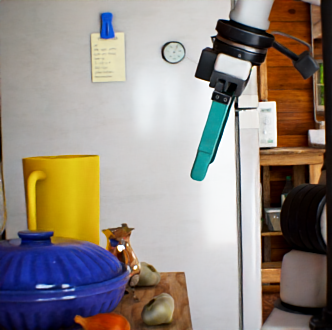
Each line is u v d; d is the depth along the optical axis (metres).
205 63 0.864
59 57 2.138
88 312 0.909
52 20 2.133
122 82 2.144
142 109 2.149
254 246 2.173
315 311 0.857
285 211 0.892
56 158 1.155
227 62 0.834
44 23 2.133
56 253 0.927
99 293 0.909
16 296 0.868
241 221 2.178
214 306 2.180
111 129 2.150
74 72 2.141
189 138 2.155
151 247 2.169
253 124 2.156
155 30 2.139
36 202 1.171
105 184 2.158
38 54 2.137
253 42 0.832
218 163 2.160
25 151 2.150
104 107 2.147
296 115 5.300
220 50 0.847
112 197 2.160
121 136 2.152
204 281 2.176
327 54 0.768
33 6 2.130
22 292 0.866
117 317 0.845
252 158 2.160
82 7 2.132
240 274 2.191
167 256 2.171
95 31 2.136
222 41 0.847
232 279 2.177
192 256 2.172
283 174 5.318
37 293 0.868
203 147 0.857
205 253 2.172
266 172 5.166
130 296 1.144
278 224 4.589
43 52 2.137
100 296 0.914
